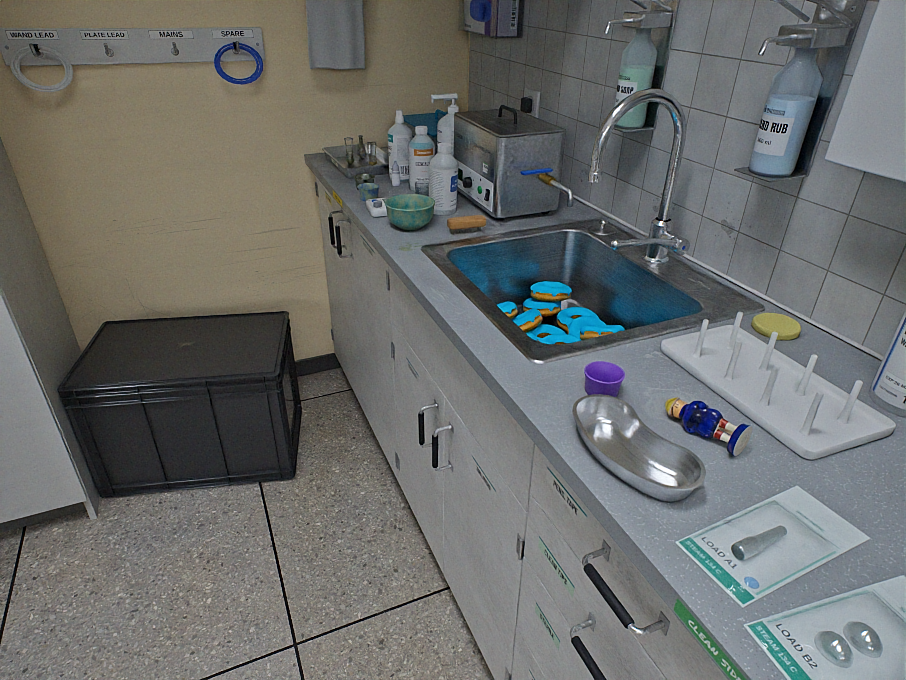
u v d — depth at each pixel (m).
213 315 2.102
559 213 1.621
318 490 1.993
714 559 0.664
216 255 2.180
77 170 1.896
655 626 0.719
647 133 1.419
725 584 0.648
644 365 1.002
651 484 0.732
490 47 2.012
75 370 1.823
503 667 1.306
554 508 0.931
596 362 0.943
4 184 1.699
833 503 0.750
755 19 1.116
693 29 1.245
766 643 0.593
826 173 1.048
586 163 1.654
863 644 0.586
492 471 1.139
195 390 1.811
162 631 1.577
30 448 1.684
